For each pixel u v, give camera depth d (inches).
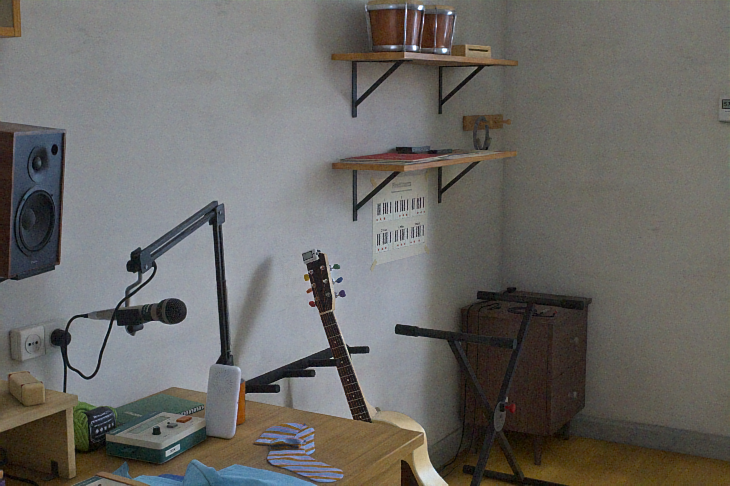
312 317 124.82
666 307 163.37
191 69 101.85
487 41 165.07
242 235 111.22
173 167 100.54
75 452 82.38
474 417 161.24
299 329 122.47
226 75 106.80
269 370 117.55
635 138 162.45
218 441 85.04
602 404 170.91
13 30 79.00
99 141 91.53
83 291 91.12
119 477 69.89
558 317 154.48
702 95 156.36
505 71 172.11
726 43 153.59
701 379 161.97
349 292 132.20
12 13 78.98
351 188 130.78
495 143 170.89
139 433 81.34
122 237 94.98
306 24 119.15
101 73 91.14
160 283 100.08
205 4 103.00
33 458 78.30
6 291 83.54
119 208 94.37
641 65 160.48
